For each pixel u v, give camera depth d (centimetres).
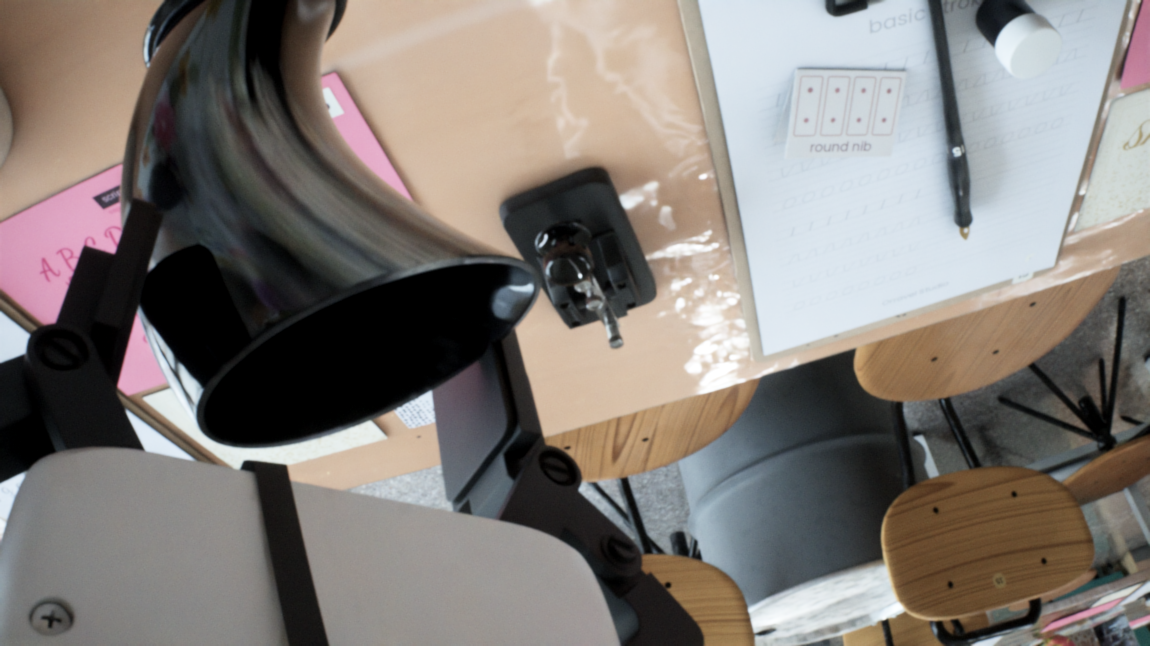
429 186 40.4
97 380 12.0
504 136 38.6
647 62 36.3
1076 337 226.1
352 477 63.8
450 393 19.6
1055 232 50.5
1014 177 45.3
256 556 10.5
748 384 113.3
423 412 57.2
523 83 36.2
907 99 39.3
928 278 52.6
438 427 19.7
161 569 9.5
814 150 39.3
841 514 125.2
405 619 11.0
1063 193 47.2
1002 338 114.4
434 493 238.4
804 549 124.6
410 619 11.0
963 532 112.9
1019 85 39.3
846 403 137.4
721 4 33.5
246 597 9.9
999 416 262.6
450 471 18.5
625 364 56.3
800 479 130.6
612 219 42.9
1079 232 51.9
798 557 124.5
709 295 51.4
